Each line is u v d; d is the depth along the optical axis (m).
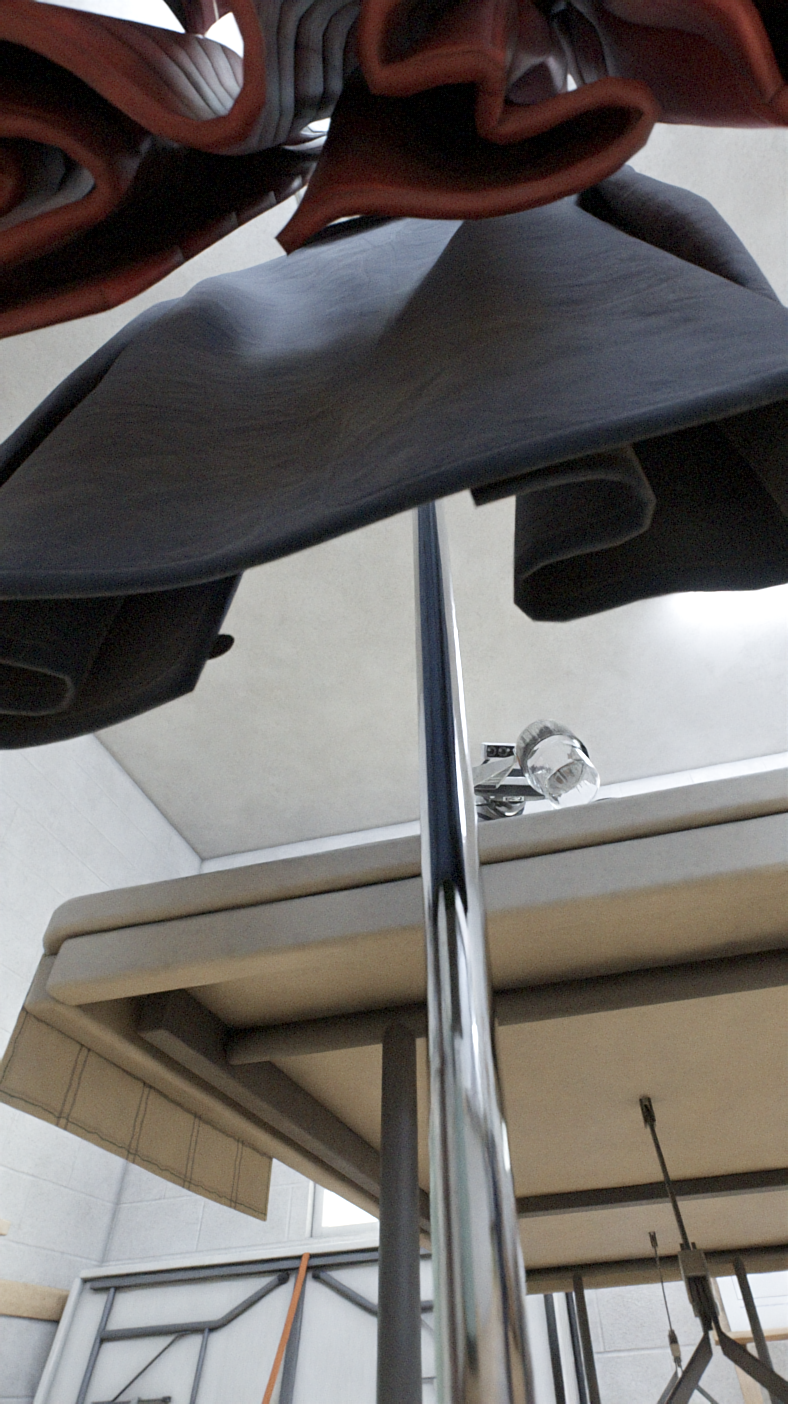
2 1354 2.285
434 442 0.252
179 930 0.393
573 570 0.294
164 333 0.538
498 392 0.265
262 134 0.303
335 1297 2.328
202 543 0.272
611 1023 0.555
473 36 0.236
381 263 0.655
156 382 0.454
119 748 3.474
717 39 0.249
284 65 0.364
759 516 0.280
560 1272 1.534
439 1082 0.230
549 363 0.274
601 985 0.470
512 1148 0.814
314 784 3.752
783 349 0.227
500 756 1.016
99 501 0.310
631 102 0.256
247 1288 2.409
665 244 0.402
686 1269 0.499
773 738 3.682
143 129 0.338
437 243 0.677
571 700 3.402
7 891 2.681
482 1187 0.206
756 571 0.263
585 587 0.283
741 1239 1.424
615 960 0.474
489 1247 0.195
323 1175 0.719
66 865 3.031
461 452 0.239
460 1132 0.216
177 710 3.310
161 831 3.824
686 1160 0.903
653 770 3.819
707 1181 0.978
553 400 0.247
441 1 0.311
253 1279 2.426
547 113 0.253
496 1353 0.179
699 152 1.917
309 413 0.403
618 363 0.259
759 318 0.251
